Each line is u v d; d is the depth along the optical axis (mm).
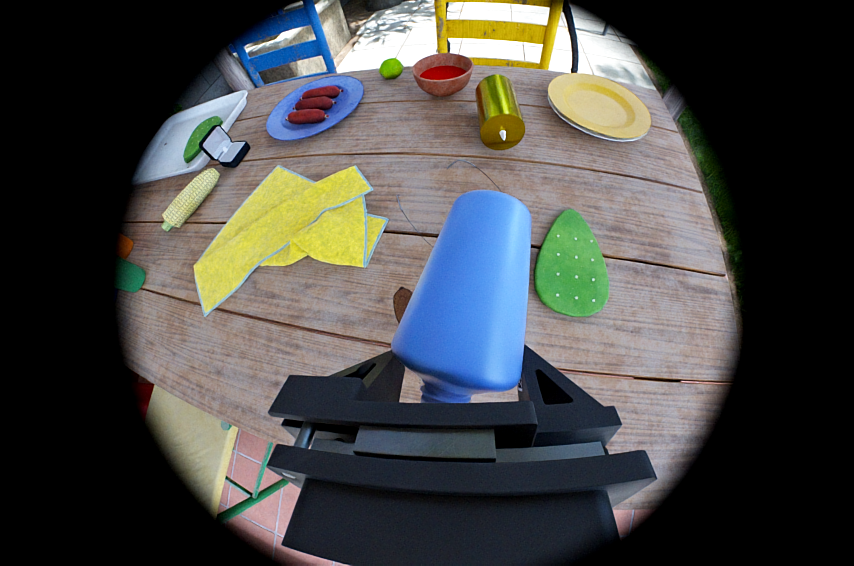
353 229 376
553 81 433
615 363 284
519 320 95
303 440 70
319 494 55
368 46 2047
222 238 420
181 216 433
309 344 336
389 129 463
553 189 377
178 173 512
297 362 329
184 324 371
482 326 87
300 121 486
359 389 81
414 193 400
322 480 58
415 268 356
